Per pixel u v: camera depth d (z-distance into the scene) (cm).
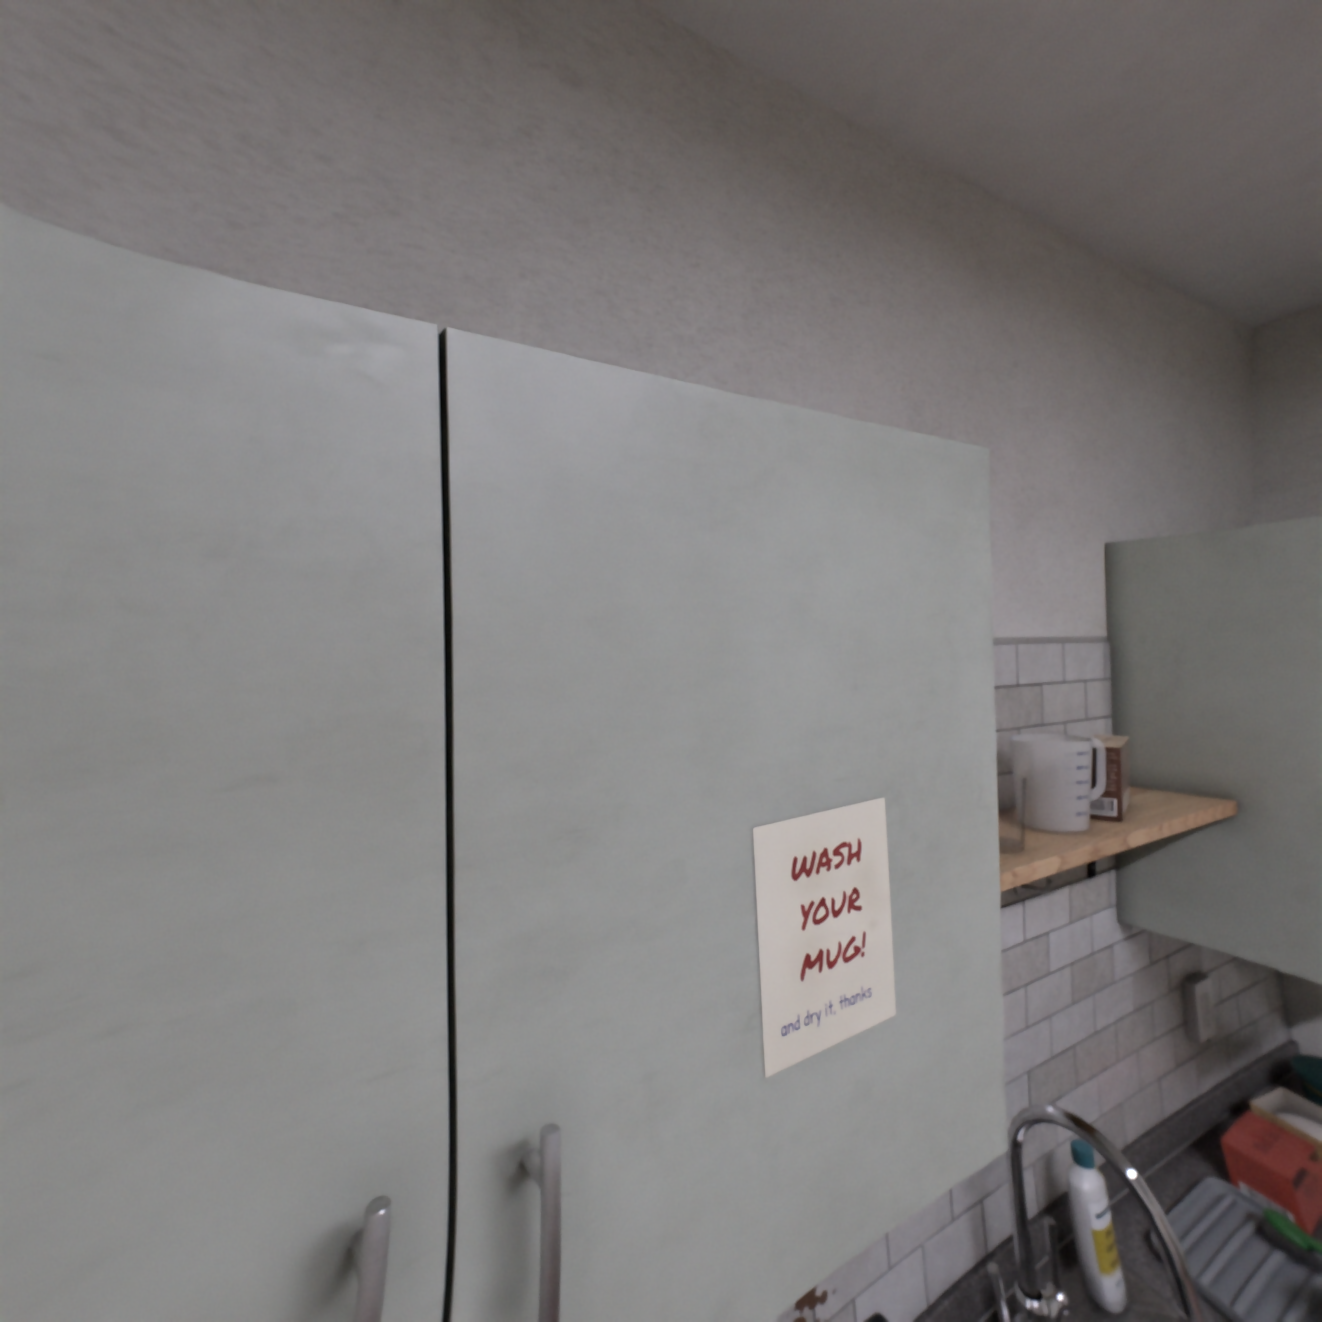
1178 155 128.4
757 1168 57.3
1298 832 129.6
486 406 46.5
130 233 64.8
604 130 90.7
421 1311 43.6
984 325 133.2
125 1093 36.3
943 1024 70.0
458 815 45.0
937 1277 118.5
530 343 84.7
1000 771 131.8
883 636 66.6
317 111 73.0
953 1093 70.6
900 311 120.6
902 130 117.8
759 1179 57.3
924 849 69.0
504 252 83.2
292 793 40.1
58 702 34.9
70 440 35.4
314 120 72.8
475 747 45.6
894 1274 113.4
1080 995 144.6
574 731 49.4
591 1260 49.4
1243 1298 132.4
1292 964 131.4
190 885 37.5
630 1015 51.3
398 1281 42.9
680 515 54.5
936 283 125.9
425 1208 43.6
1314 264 169.5
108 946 35.8
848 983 63.0
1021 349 139.6
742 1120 56.5
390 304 76.3
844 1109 62.6
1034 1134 134.7
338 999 41.1
